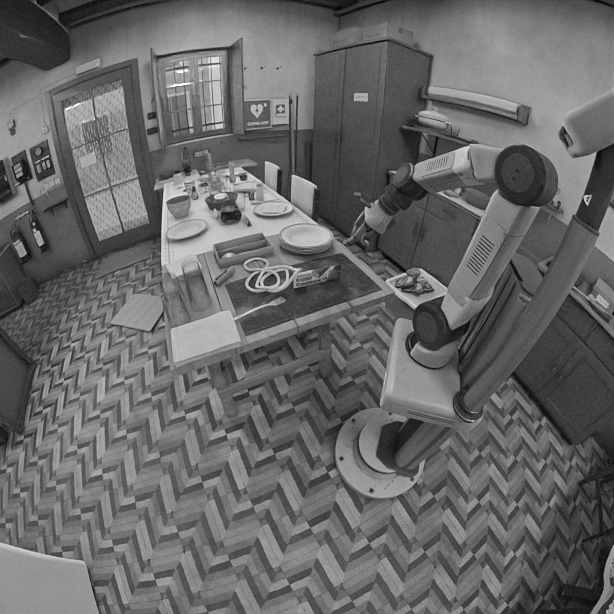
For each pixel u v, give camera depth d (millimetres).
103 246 2580
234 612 655
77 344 1633
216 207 1425
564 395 1094
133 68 1486
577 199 953
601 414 828
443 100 1428
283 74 2267
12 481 763
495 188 1520
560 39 432
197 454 1182
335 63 1780
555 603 413
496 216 354
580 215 211
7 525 548
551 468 1012
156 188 2133
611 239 808
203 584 731
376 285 943
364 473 1107
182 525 916
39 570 335
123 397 1365
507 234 346
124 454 1116
